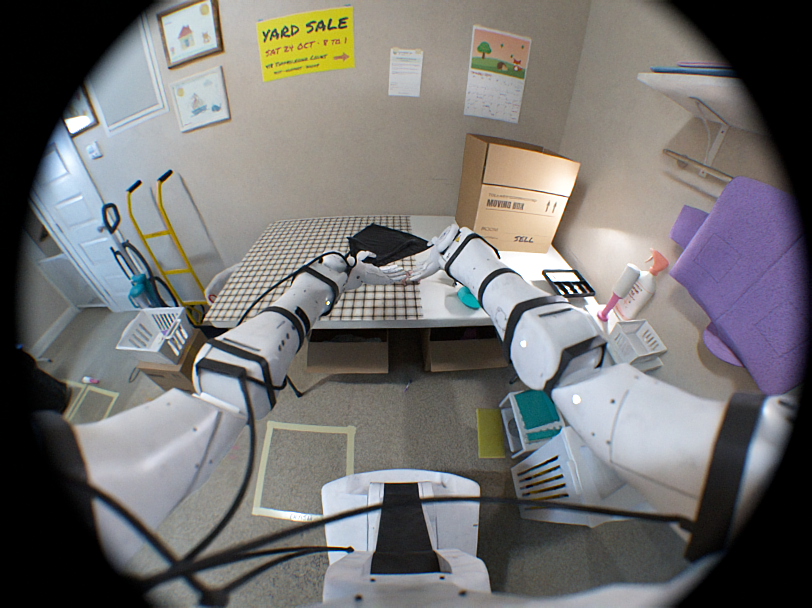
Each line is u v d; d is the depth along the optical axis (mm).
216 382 223
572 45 656
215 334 1523
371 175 1143
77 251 1036
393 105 906
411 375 1436
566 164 780
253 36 579
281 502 864
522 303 290
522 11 578
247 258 962
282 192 1145
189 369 1052
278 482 931
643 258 658
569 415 204
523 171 811
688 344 482
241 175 1034
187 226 1166
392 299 813
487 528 840
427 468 1057
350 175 1132
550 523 825
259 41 601
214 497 801
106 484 63
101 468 64
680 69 218
